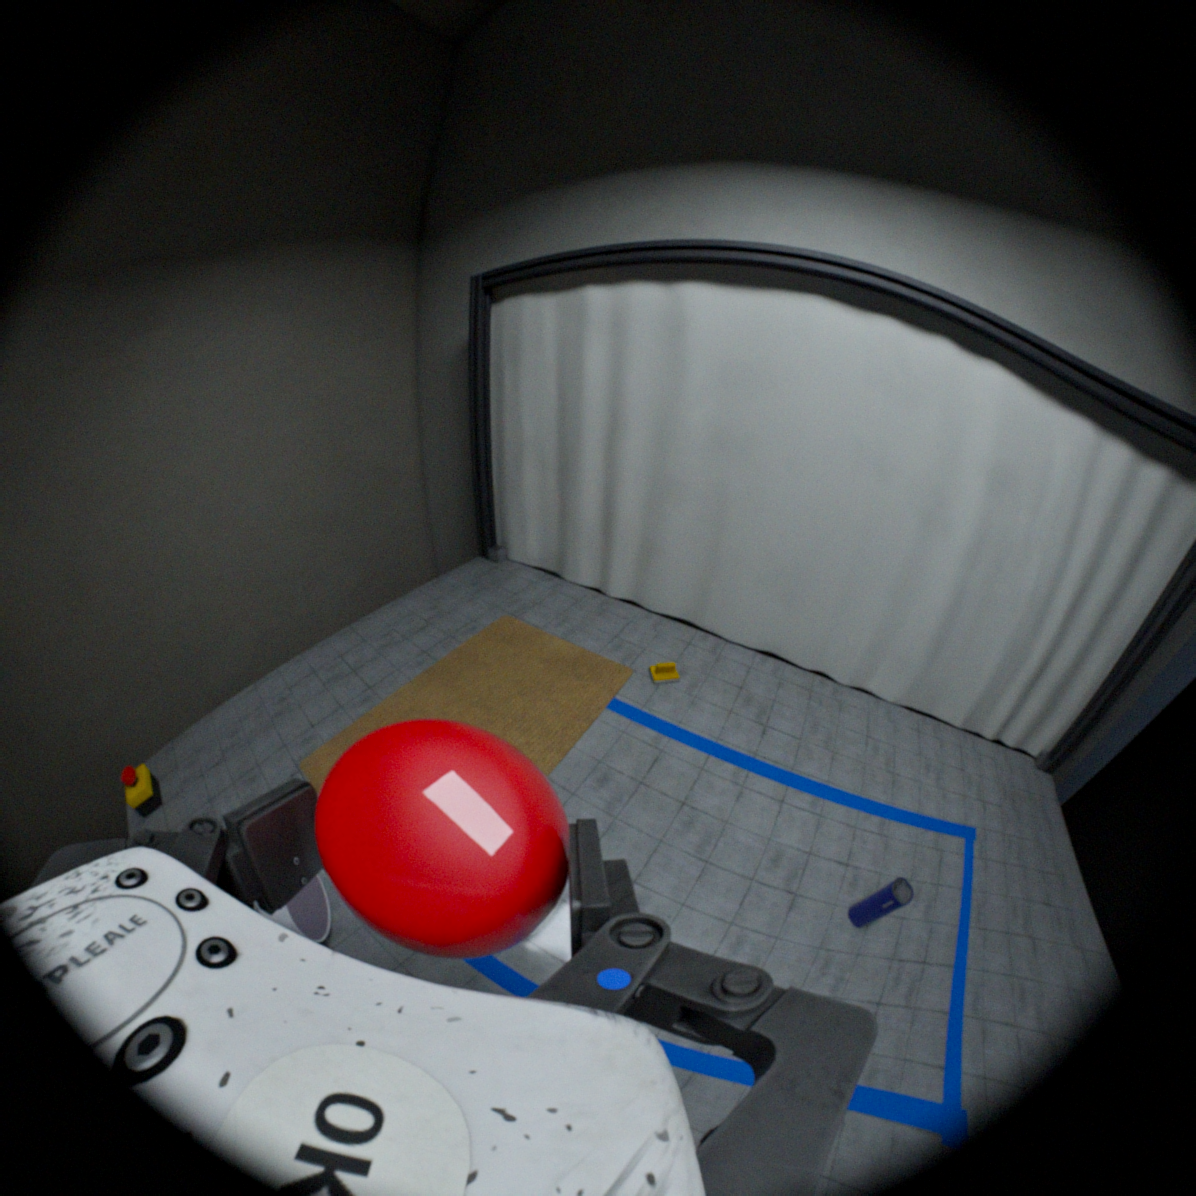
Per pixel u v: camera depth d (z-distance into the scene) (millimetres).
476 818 79
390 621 803
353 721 555
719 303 511
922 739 508
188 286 338
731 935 296
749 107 244
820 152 257
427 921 59
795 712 609
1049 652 313
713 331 544
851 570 584
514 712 606
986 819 300
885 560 536
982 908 168
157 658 653
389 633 767
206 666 854
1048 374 169
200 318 444
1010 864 196
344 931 256
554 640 771
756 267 428
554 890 80
